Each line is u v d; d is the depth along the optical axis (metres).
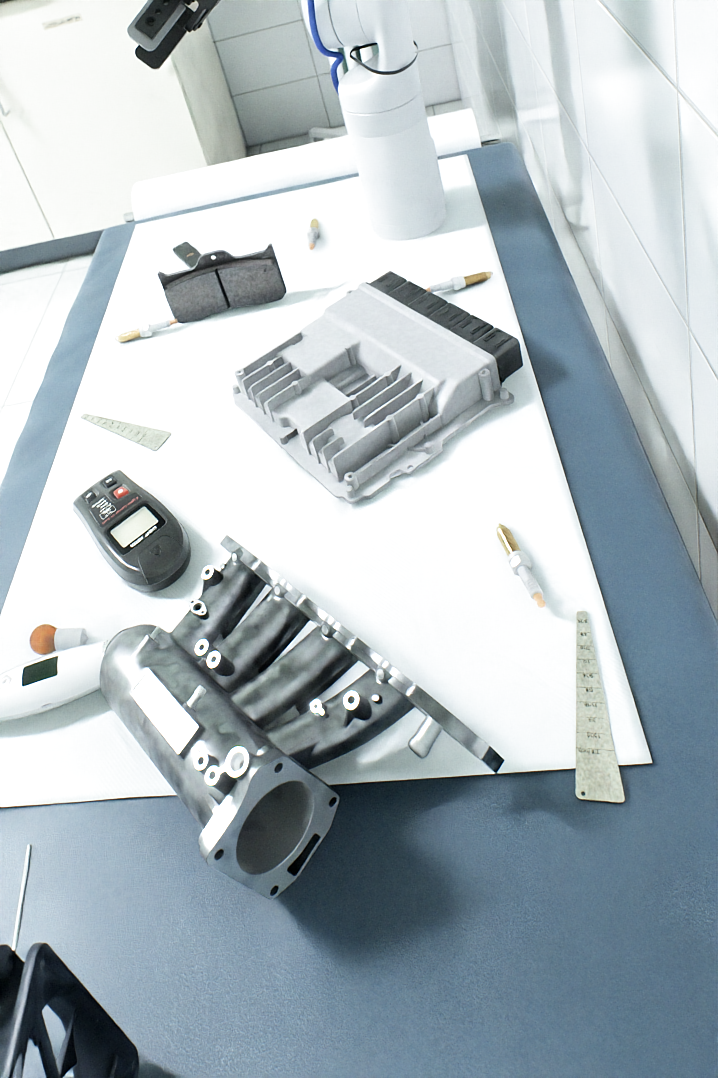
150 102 2.433
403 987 0.470
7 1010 0.400
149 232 1.274
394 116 0.988
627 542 0.654
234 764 0.501
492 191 1.115
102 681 0.615
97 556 0.783
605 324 1.049
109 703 0.610
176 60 2.401
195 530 0.776
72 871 0.566
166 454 0.869
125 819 0.584
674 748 0.531
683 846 0.489
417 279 0.996
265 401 0.859
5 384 2.313
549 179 1.269
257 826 0.539
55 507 0.850
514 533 0.683
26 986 0.393
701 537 0.779
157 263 1.192
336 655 0.586
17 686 0.656
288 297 1.038
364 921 0.500
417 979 0.471
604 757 0.533
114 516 0.776
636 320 0.864
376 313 0.896
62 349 1.088
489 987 0.460
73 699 0.655
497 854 0.510
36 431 0.965
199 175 1.376
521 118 1.449
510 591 0.643
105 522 0.773
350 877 0.520
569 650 0.595
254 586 0.670
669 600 0.609
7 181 2.600
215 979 0.496
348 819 0.547
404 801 0.547
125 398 0.963
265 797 0.551
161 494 0.825
